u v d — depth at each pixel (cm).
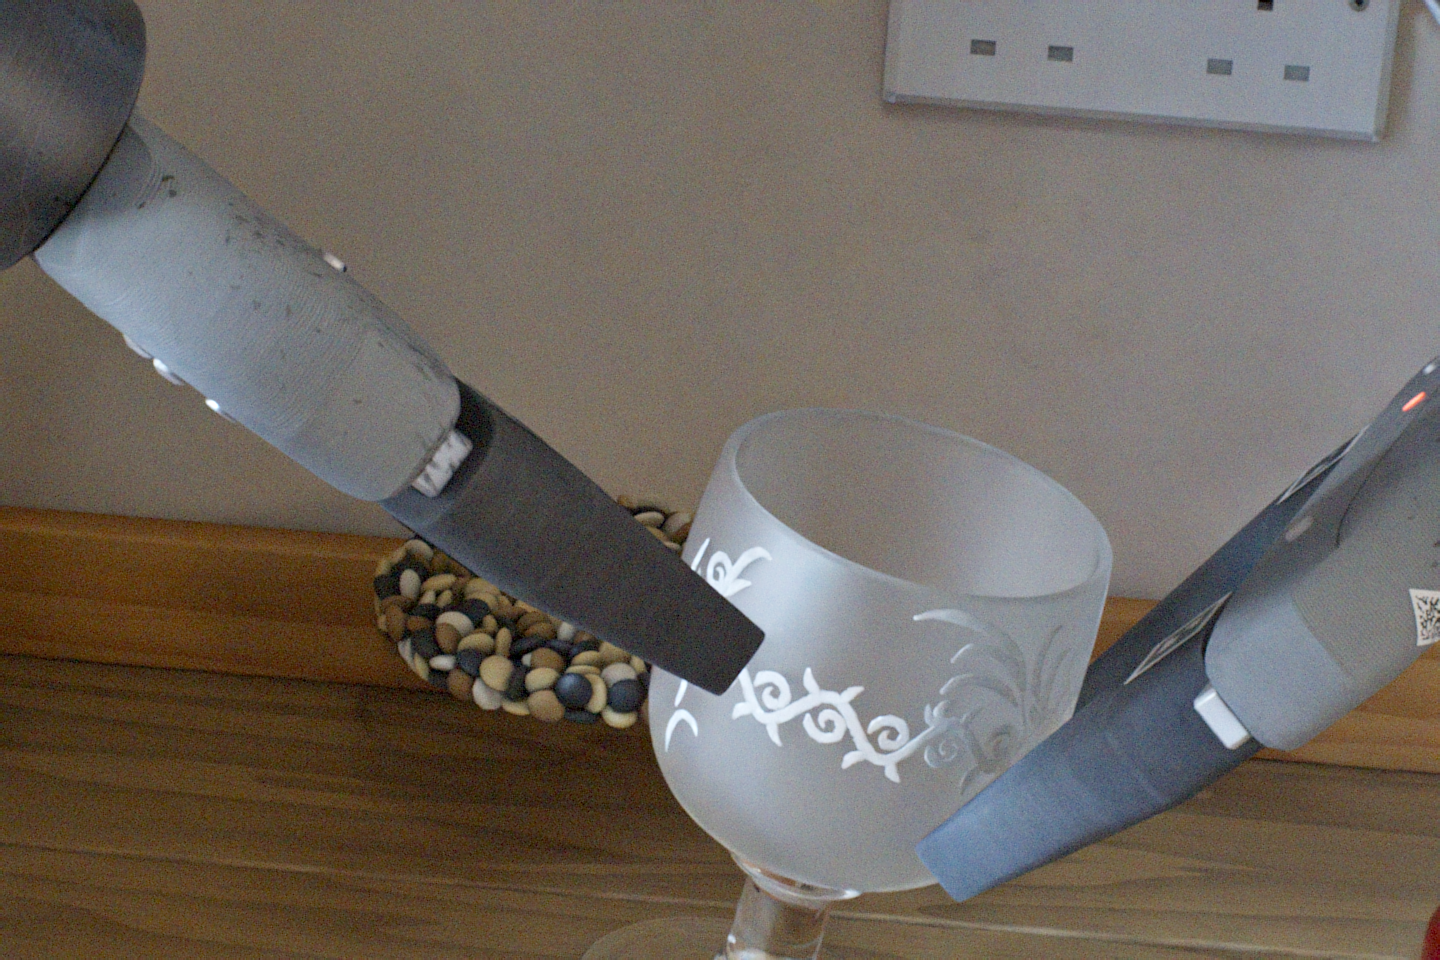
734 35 112.4
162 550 118.0
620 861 110.8
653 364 116.7
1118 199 113.7
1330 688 60.1
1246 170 113.1
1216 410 116.2
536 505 56.3
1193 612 72.2
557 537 56.7
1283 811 115.9
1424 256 113.9
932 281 115.1
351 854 110.2
